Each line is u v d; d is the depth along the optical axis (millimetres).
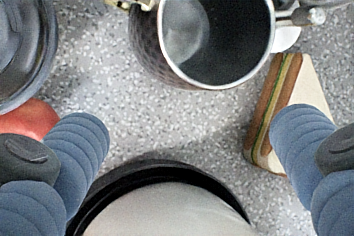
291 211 486
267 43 346
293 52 465
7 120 324
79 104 404
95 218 385
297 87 419
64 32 394
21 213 82
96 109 410
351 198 80
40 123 330
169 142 435
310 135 109
